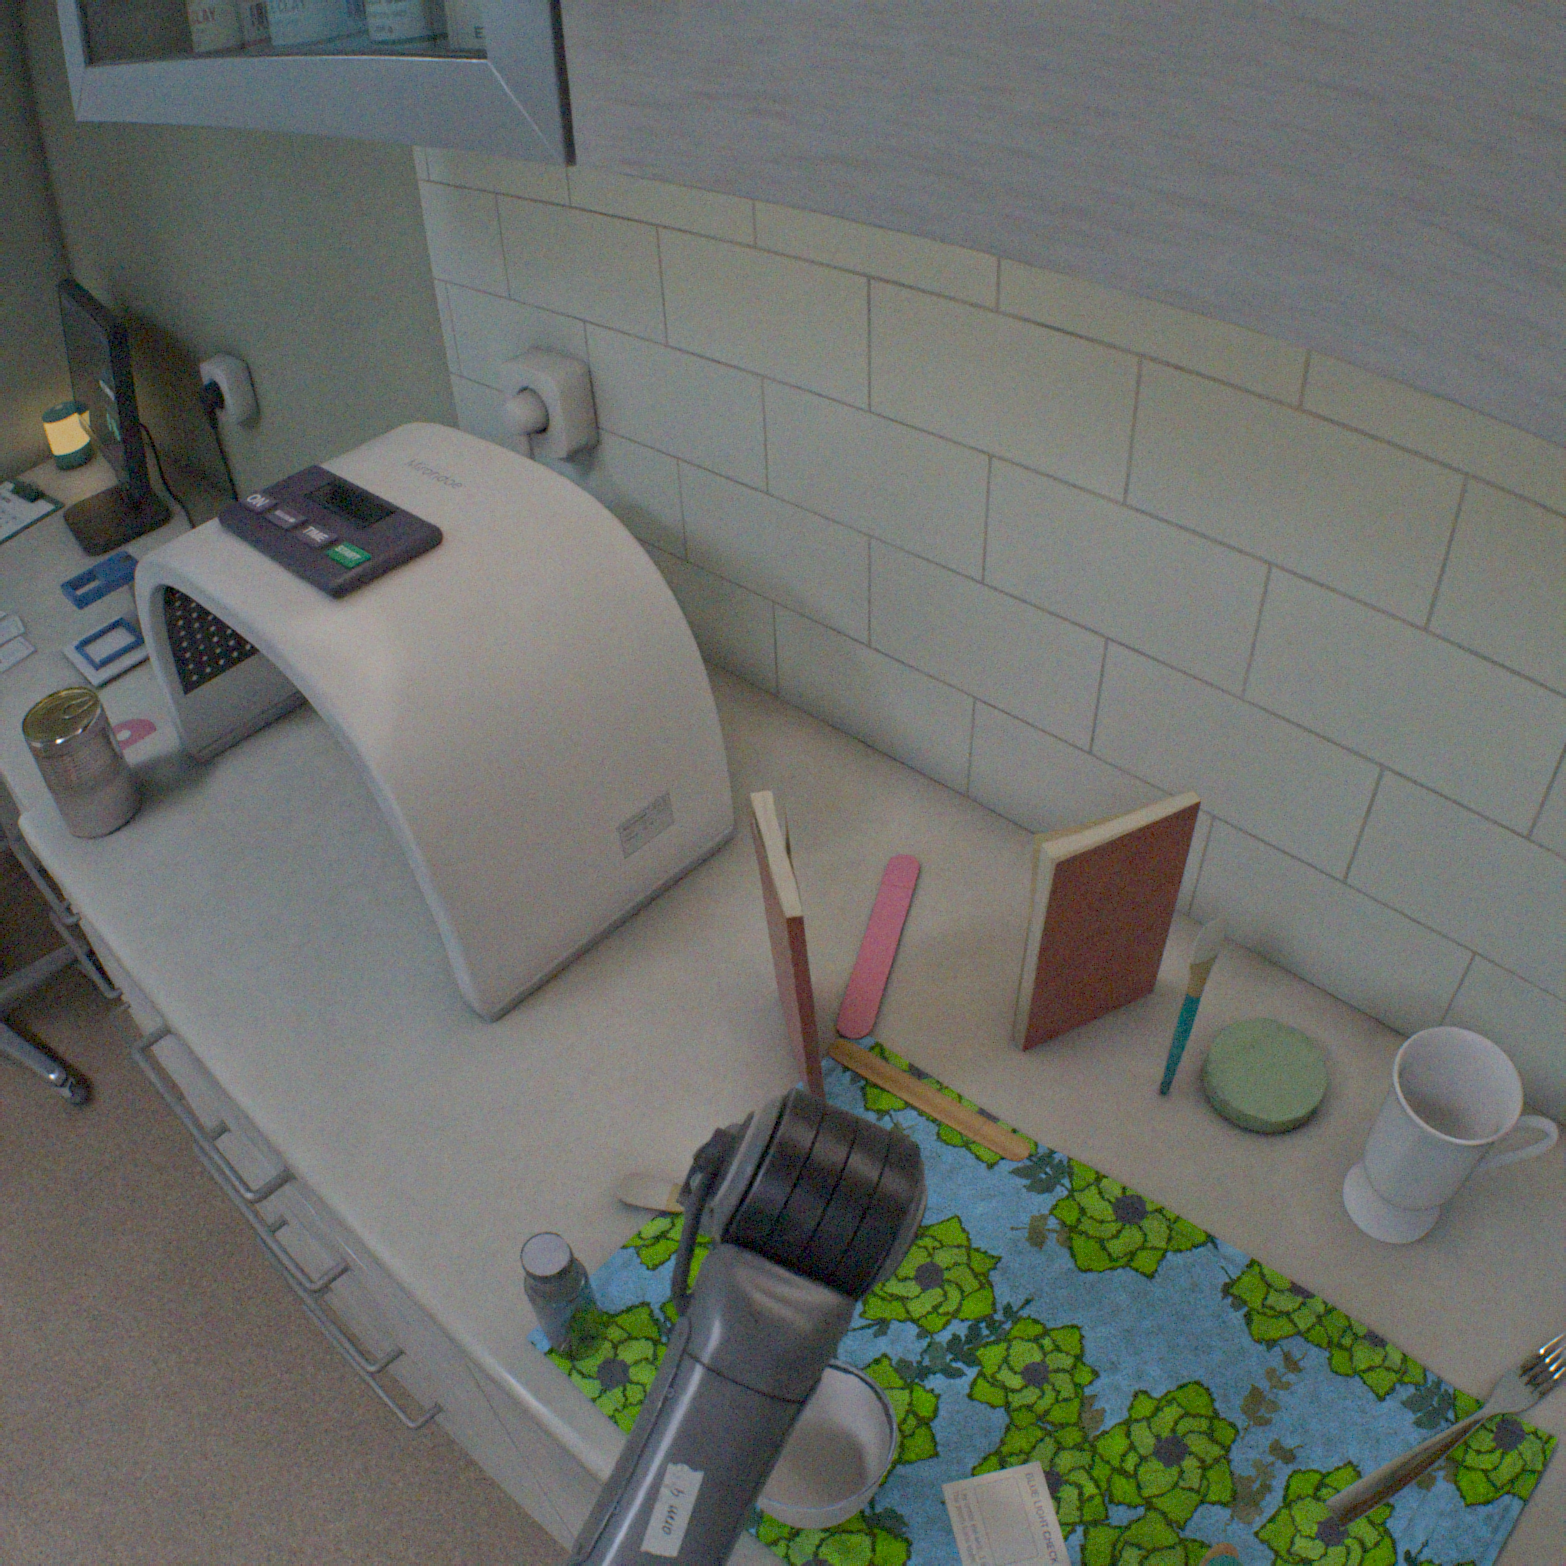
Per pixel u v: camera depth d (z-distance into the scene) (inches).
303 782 42.19
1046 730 36.21
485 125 19.77
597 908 35.72
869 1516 23.88
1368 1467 23.35
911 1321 27.26
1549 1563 20.58
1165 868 30.45
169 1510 54.70
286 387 59.56
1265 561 28.26
